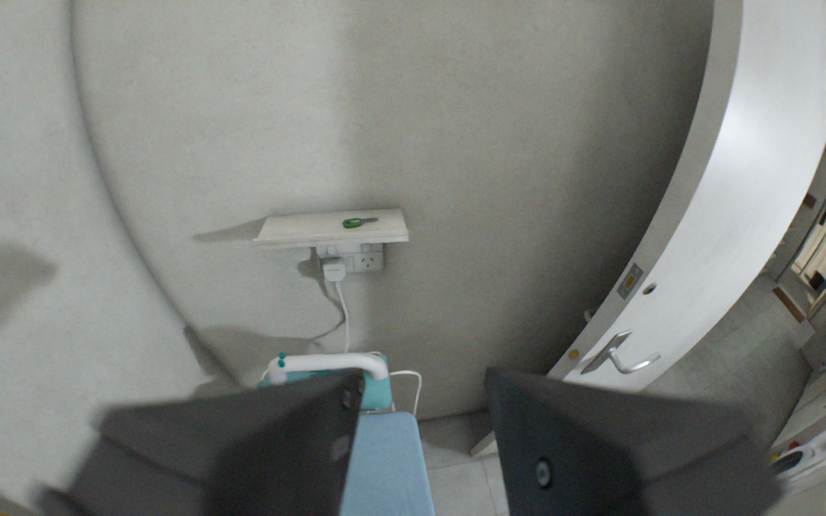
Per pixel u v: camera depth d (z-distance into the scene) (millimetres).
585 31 301
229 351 689
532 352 929
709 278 390
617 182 503
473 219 518
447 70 341
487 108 385
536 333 840
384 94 354
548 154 447
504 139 422
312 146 387
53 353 190
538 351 934
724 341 1513
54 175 206
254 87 312
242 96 316
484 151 432
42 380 154
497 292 669
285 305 595
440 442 1165
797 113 152
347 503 350
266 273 529
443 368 891
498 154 438
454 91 363
